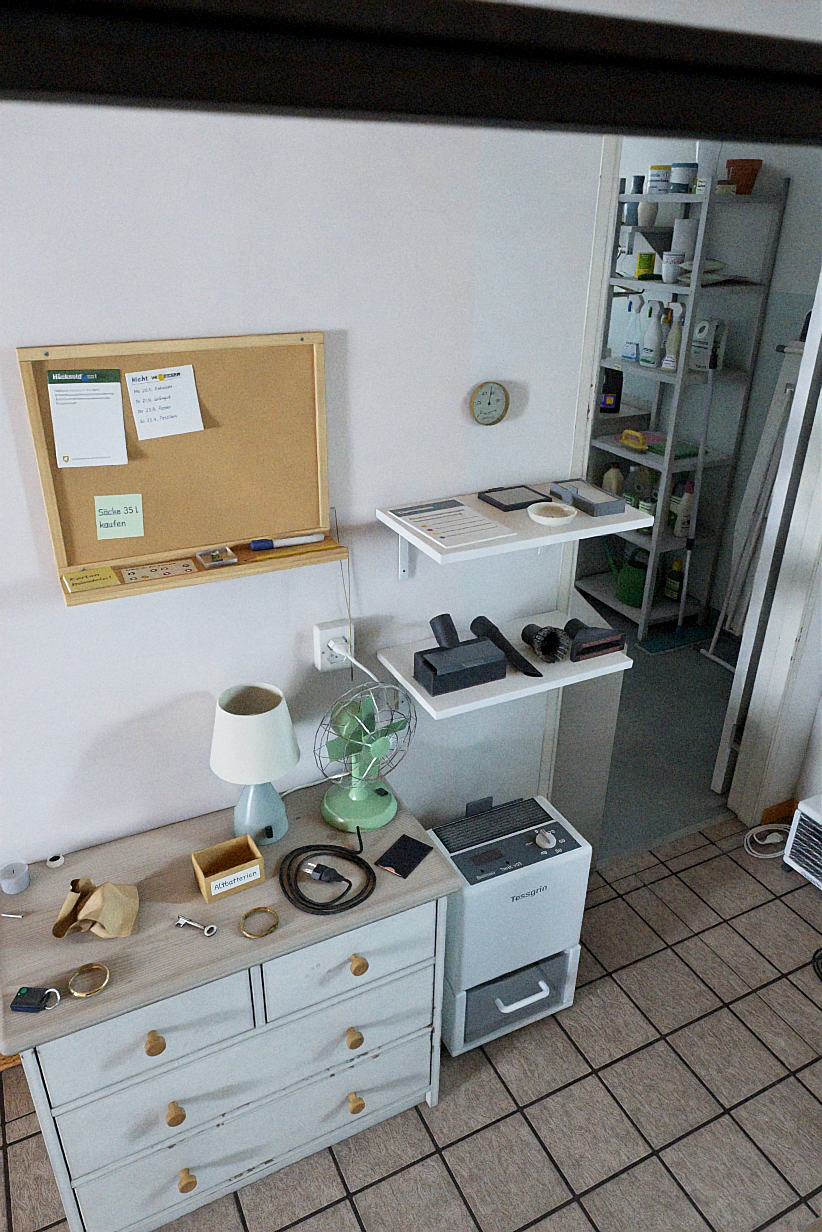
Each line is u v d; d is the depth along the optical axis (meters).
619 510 1.597
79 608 1.432
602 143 1.519
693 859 2.571
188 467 1.408
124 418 1.331
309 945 1.444
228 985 1.426
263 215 1.312
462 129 1.396
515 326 1.590
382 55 0.237
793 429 2.311
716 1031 2.036
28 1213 1.653
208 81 0.215
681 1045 2.001
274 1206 1.670
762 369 3.458
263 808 1.603
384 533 1.644
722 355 3.516
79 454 1.319
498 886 1.757
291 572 1.587
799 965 2.217
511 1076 1.925
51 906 1.480
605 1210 1.670
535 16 0.245
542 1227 1.641
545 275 1.575
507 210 1.489
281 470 1.485
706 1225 1.648
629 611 3.908
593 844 2.492
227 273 1.322
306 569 1.598
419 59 0.242
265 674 1.652
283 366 1.411
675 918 2.358
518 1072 1.934
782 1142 1.796
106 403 1.309
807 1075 1.936
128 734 1.570
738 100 0.287
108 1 0.200
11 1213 1.653
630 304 3.630
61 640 1.440
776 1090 1.902
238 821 1.616
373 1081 1.719
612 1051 1.985
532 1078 1.921
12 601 1.377
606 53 0.259
